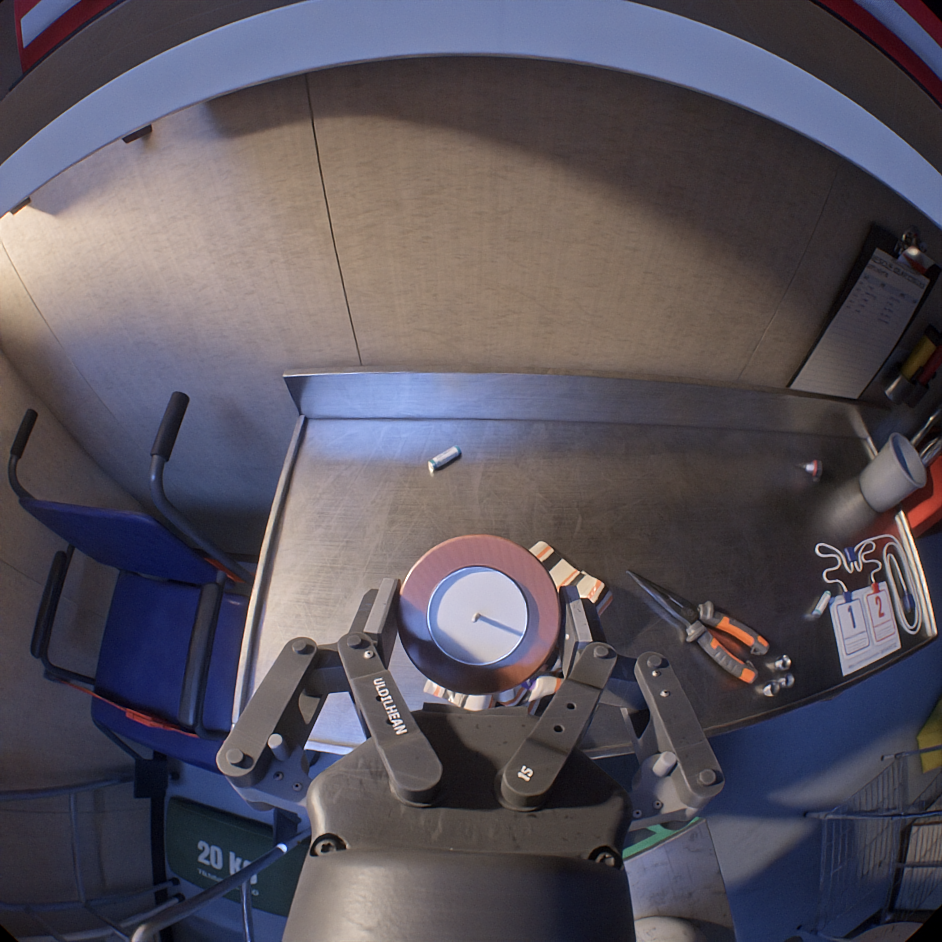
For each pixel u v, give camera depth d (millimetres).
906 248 287
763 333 494
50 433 655
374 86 275
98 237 358
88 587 763
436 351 568
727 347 525
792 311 450
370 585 501
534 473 594
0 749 314
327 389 598
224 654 706
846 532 516
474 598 157
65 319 457
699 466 598
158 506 477
